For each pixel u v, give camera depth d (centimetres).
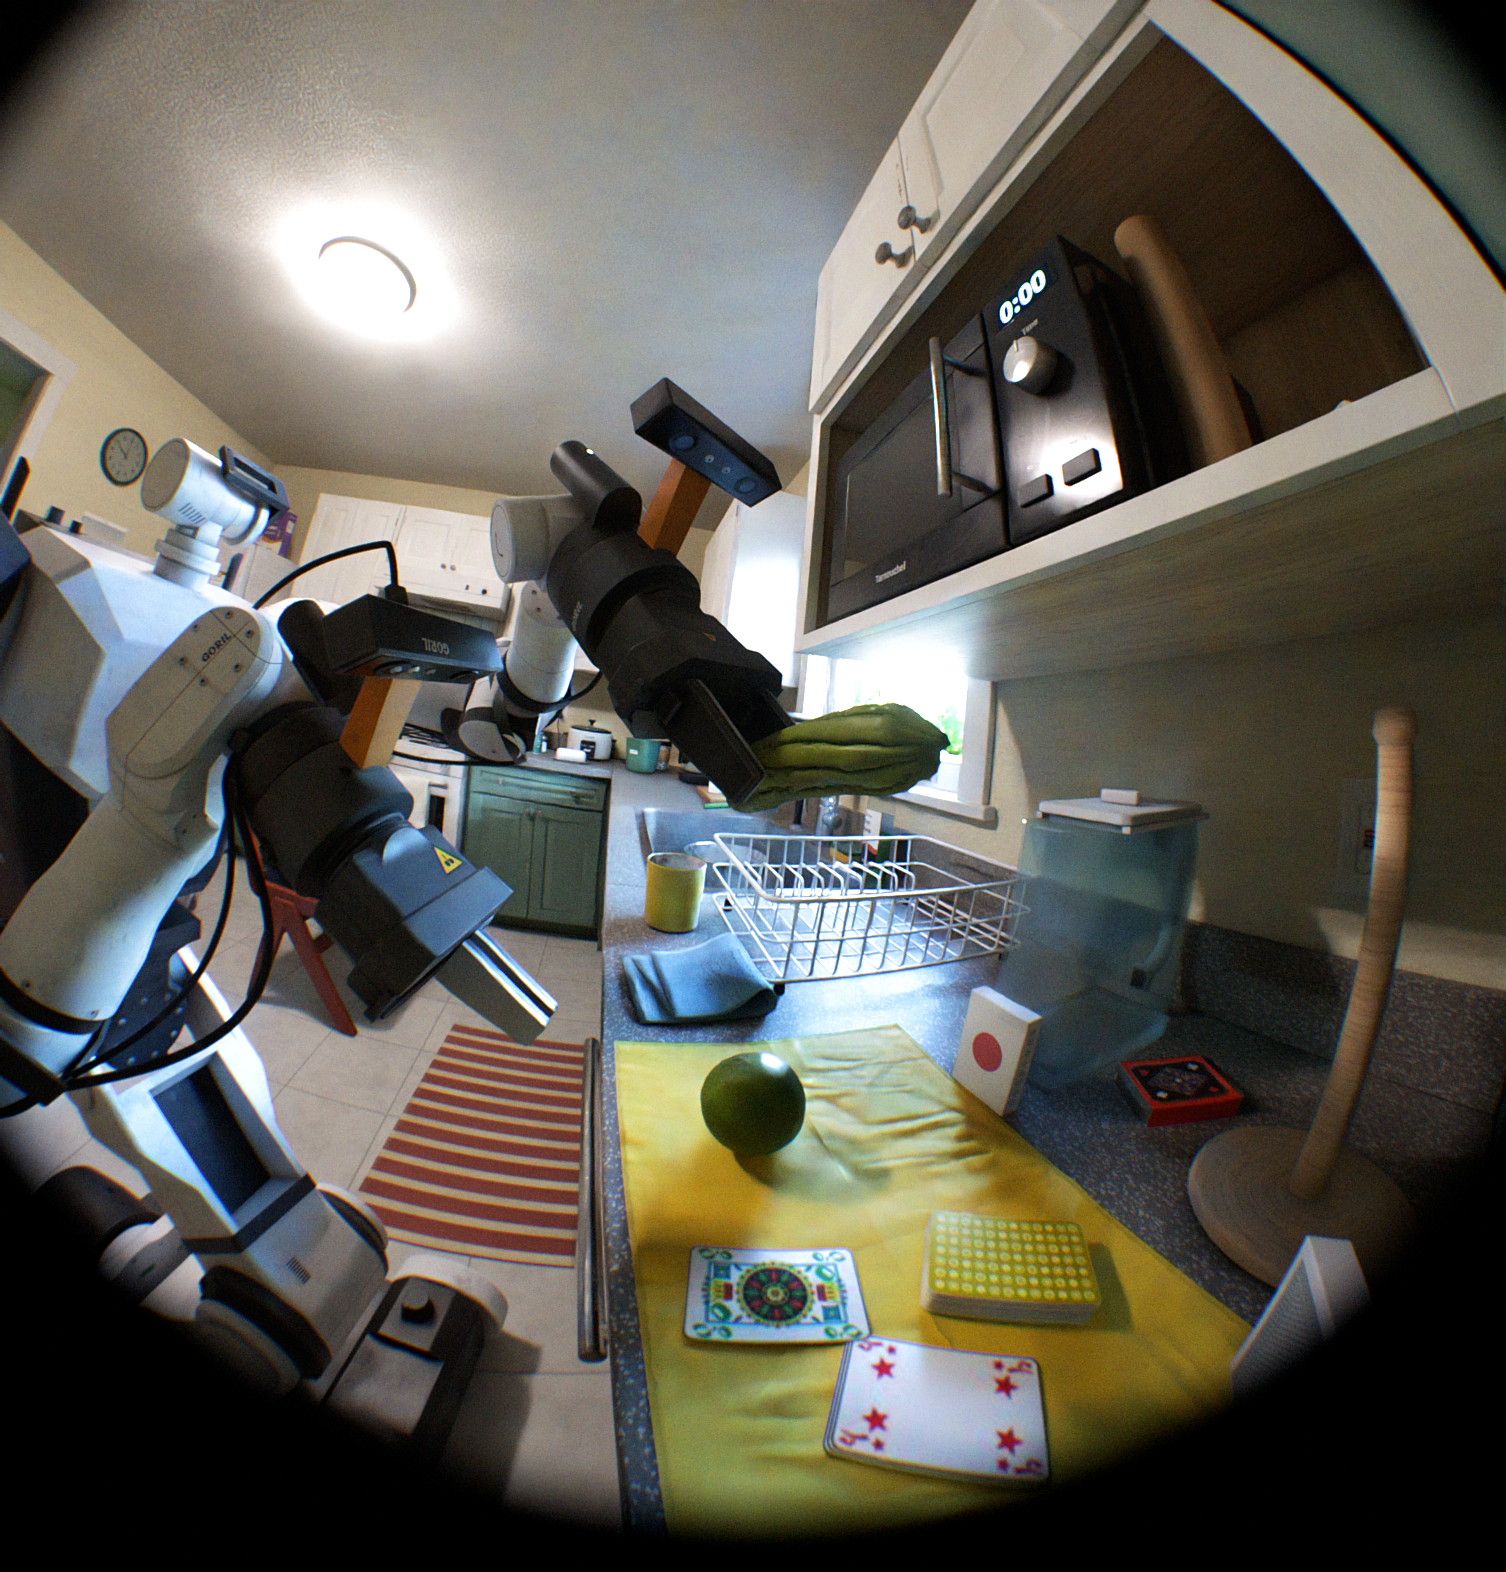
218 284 95.8
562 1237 53.1
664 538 31.4
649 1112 24.9
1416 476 9.6
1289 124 9.3
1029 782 71.4
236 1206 13.5
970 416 40.1
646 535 31.6
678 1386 6.4
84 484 101.7
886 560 52.8
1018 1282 9.8
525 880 202.0
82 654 15.0
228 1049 22.3
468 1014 126.0
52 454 82.3
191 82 34.7
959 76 36.8
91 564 16.0
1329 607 24.2
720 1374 7.1
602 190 92.2
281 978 101.7
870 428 61.6
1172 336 23.8
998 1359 6.6
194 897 115.3
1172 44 15.6
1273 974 26.3
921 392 49.3
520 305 132.1
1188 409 23.2
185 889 23.9
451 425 206.1
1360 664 27.0
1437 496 9.8
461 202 90.9
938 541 43.4
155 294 88.9
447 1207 51.8
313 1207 17.8
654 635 25.5
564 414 197.2
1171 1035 29.5
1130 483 23.6
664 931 59.0
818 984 48.3
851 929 61.6
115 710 12.9
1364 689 26.3
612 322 141.4
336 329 132.1
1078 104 22.8
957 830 85.9
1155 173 26.7
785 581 189.3
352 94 54.4
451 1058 101.1
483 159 79.4
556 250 110.9
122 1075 6.9
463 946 19.1
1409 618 21.6
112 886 10.5
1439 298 6.0
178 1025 20.5
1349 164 7.5
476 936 20.6
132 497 131.2
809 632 72.5
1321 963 22.3
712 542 243.3
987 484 37.1
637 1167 19.5
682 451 28.7
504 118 69.7
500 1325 27.8
